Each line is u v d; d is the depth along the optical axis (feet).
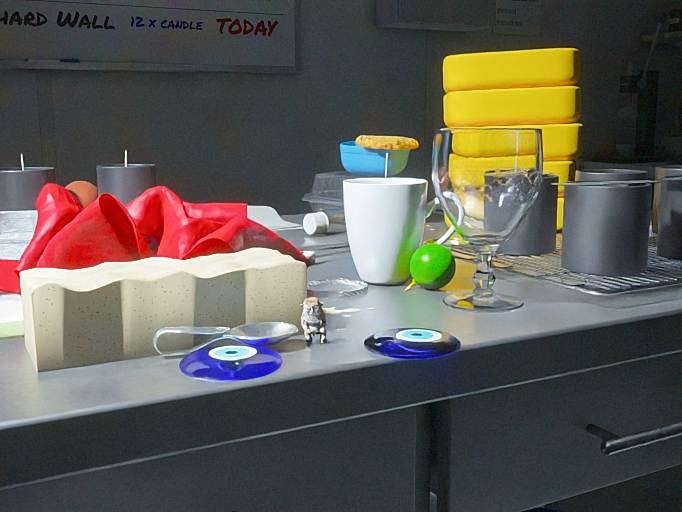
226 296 1.891
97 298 1.749
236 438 1.652
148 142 7.322
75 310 1.731
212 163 7.638
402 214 2.475
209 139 7.587
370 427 1.925
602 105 9.854
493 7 8.265
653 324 2.195
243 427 1.656
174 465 1.703
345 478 1.915
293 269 1.962
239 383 1.643
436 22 7.974
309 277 2.725
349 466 1.915
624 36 9.845
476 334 1.995
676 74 10.371
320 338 1.921
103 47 6.953
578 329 2.066
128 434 1.542
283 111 7.894
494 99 3.600
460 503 2.099
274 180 7.965
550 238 2.780
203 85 7.478
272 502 1.830
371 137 3.845
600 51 9.701
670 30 9.614
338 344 1.915
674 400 2.439
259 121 7.793
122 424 1.533
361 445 1.921
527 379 2.008
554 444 2.227
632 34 9.901
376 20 8.190
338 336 1.985
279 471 1.826
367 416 1.916
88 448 1.509
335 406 1.753
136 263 1.985
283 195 8.037
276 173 7.964
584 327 2.076
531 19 9.124
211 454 1.739
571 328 2.058
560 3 9.298
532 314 2.194
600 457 2.324
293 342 1.935
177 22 7.216
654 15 10.024
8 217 3.142
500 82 3.603
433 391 1.874
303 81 7.943
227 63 7.493
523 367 1.995
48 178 3.381
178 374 1.698
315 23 7.906
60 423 1.477
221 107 7.592
